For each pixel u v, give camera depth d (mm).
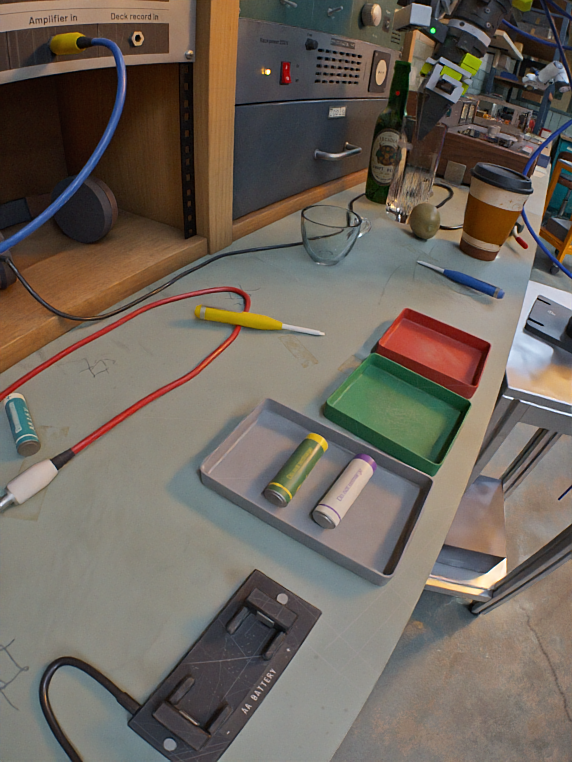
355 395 293
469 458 259
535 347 517
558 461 1327
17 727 124
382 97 625
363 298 394
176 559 197
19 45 181
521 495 1214
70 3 188
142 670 154
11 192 439
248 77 360
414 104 734
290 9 348
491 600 843
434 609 942
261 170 452
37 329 294
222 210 415
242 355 317
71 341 314
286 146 469
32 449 228
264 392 290
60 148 465
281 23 351
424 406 290
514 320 395
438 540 215
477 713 741
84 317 318
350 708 150
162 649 163
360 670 163
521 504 1189
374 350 335
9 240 173
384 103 634
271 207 503
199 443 252
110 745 128
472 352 343
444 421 280
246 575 194
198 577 191
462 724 724
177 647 164
